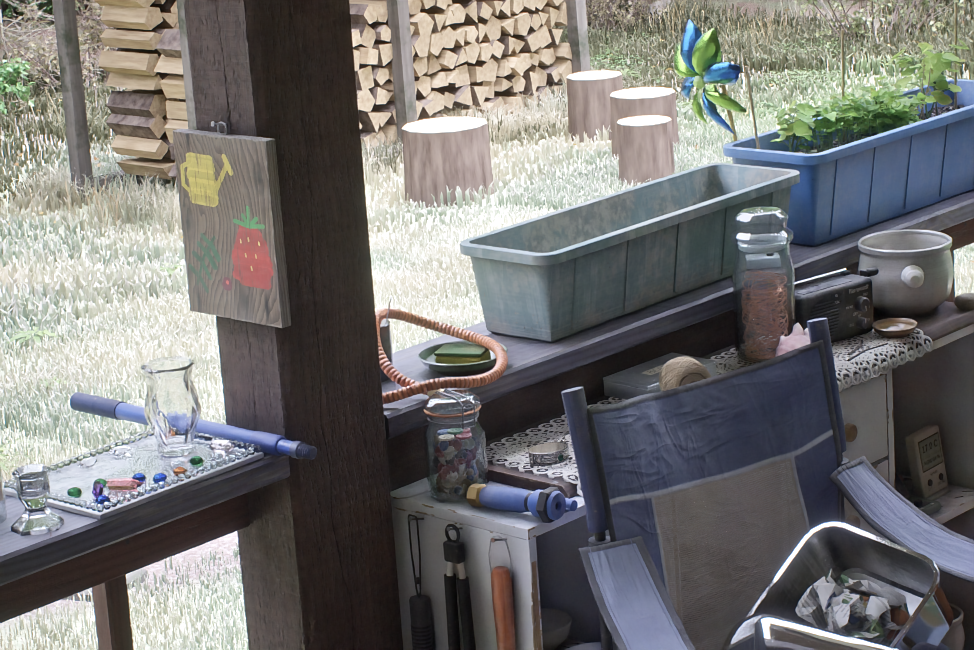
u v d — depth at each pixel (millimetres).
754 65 16710
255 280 3315
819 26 17880
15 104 17391
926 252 4184
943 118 4491
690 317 4006
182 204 3384
